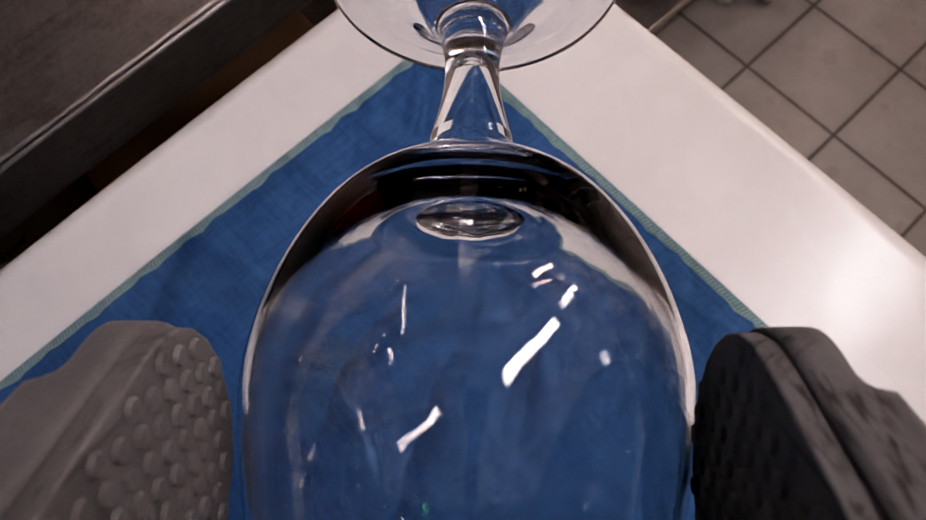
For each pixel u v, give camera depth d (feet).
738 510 0.276
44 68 1.103
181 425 0.294
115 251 0.994
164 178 1.027
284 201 1.001
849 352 0.892
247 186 1.012
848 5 4.340
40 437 0.223
